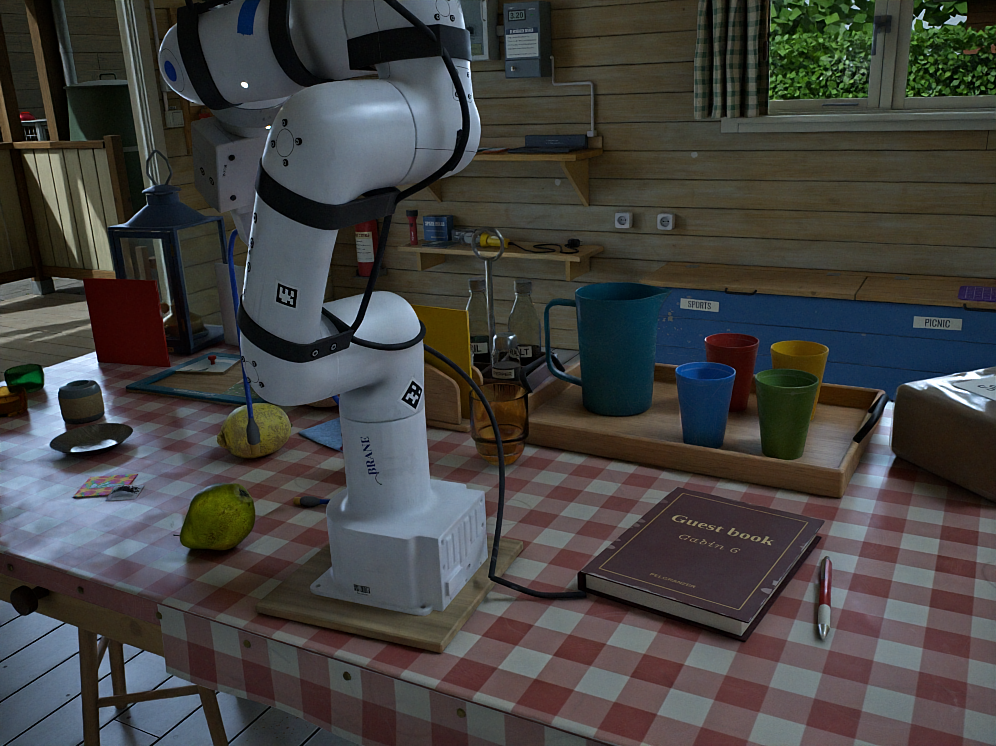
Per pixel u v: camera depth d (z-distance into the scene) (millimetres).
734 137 3669
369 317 794
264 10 731
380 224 4601
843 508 1027
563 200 4096
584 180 3968
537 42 3824
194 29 758
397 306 821
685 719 704
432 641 798
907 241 3481
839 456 1149
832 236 3603
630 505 1056
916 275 3470
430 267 4369
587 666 772
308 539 1009
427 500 877
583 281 4169
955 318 3114
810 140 3539
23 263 5888
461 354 1291
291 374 731
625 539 934
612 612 848
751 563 879
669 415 1310
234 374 1592
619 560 894
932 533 965
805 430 1135
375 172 663
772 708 712
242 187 927
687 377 1154
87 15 7647
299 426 1346
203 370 1602
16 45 7133
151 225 1681
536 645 804
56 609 1092
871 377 3301
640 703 724
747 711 710
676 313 3579
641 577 863
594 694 737
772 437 1139
